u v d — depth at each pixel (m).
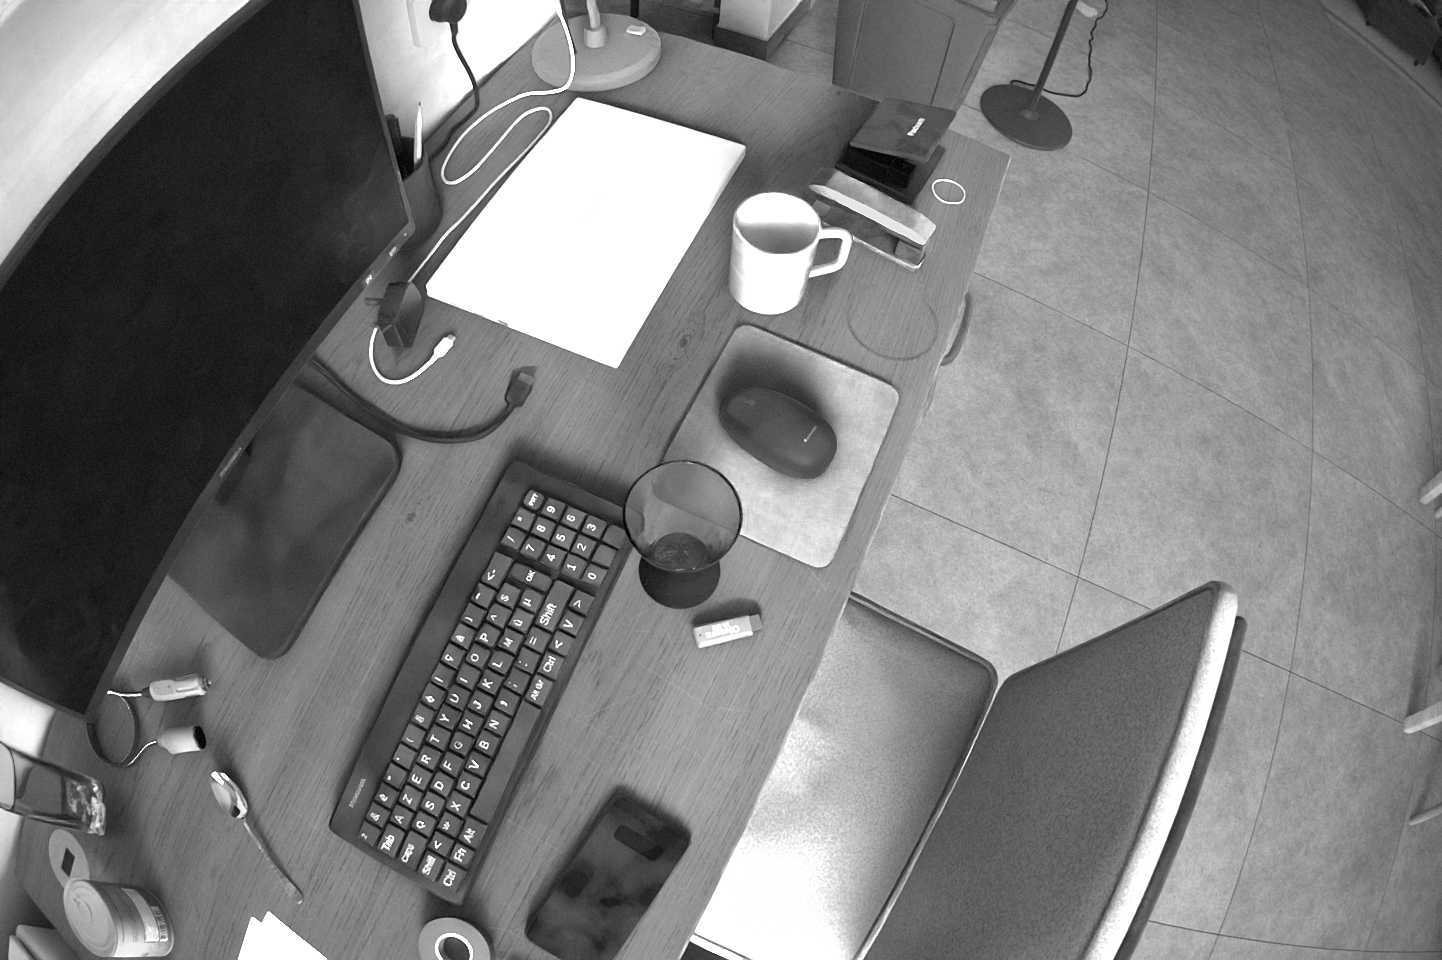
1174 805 0.490
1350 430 1.783
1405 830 1.272
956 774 0.921
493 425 0.745
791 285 0.793
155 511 0.502
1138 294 1.886
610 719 0.646
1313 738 1.394
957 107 2.058
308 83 0.475
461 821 0.575
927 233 0.837
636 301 0.805
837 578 0.717
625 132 0.914
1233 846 1.286
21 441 0.338
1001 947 0.535
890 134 0.892
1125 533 1.586
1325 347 1.905
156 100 0.346
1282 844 1.282
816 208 0.894
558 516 0.698
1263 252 2.041
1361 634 1.514
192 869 0.525
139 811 0.538
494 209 0.847
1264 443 1.726
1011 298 1.829
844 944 0.812
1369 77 2.936
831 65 2.163
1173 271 1.941
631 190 0.872
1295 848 1.276
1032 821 0.645
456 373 0.775
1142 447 1.684
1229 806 1.327
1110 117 2.218
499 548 0.685
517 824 0.598
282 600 0.644
